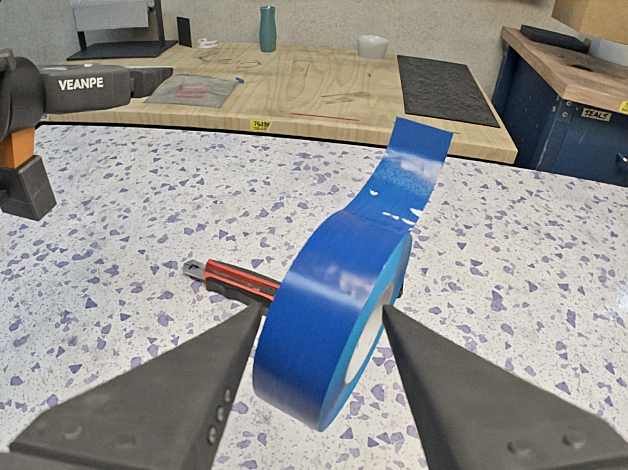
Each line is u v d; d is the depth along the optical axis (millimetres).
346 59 1182
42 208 247
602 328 468
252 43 1297
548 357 438
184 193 661
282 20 1258
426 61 1205
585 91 718
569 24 733
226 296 491
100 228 588
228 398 98
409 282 527
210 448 82
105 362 418
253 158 750
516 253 576
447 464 68
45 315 458
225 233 589
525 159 1054
